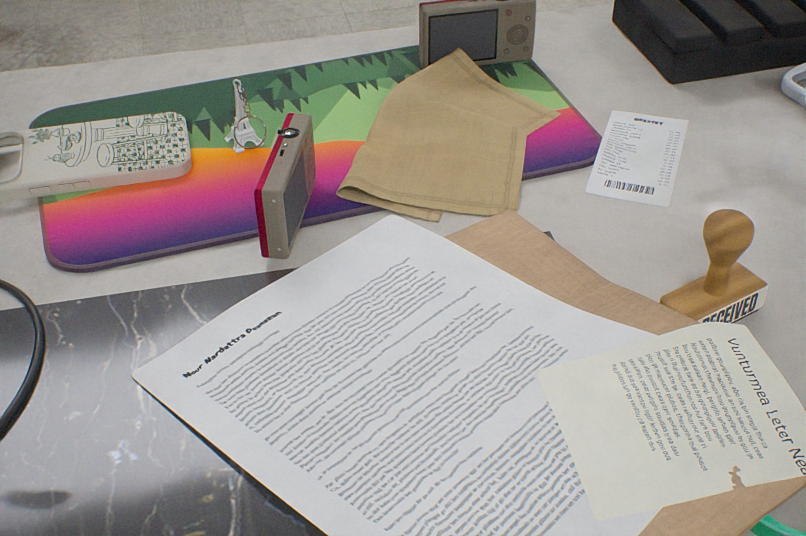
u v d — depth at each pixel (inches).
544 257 26.95
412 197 28.98
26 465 22.15
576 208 28.92
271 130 31.86
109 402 23.51
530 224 28.06
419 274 26.46
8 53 120.55
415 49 35.66
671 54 33.45
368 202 28.89
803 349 24.59
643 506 20.61
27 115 33.02
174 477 21.86
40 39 123.08
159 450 22.42
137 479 21.83
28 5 129.99
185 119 31.69
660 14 34.15
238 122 30.63
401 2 129.34
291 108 32.83
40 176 29.31
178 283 26.69
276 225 26.39
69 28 125.13
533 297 25.71
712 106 32.92
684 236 27.91
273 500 21.38
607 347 23.74
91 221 28.47
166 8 128.88
